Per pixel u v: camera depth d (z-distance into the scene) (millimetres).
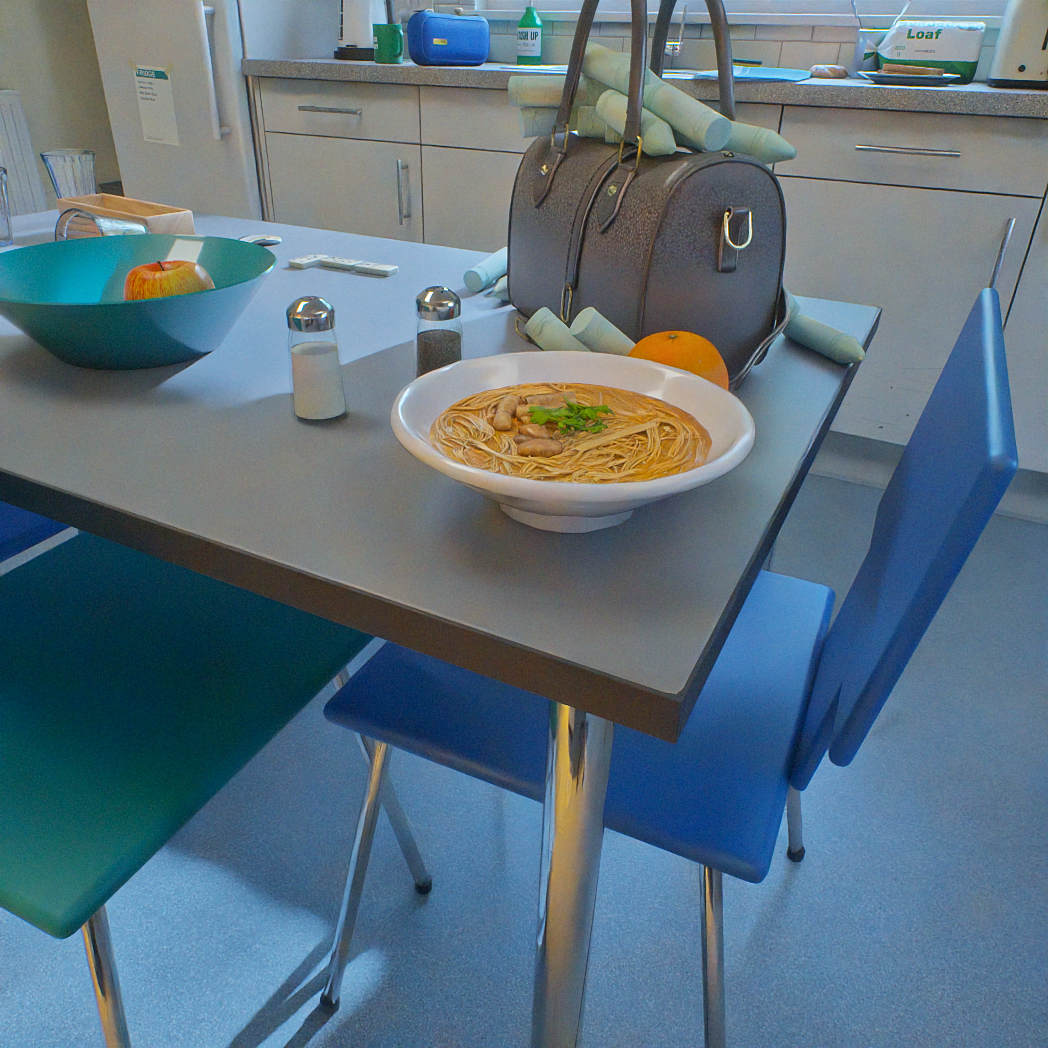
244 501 508
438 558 457
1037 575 1814
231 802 1228
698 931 1067
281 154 2476
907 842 1194
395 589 431
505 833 1191
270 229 1211
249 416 620
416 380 520
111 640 830
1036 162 1670
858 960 1038
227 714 744
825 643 848
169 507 499
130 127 2632
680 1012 977
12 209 2687
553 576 445
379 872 1131
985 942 1063
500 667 405
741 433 465
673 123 645
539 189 766
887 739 1372
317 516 494
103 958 641
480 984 1000
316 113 2364
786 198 1906
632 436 494
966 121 1693
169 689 770
